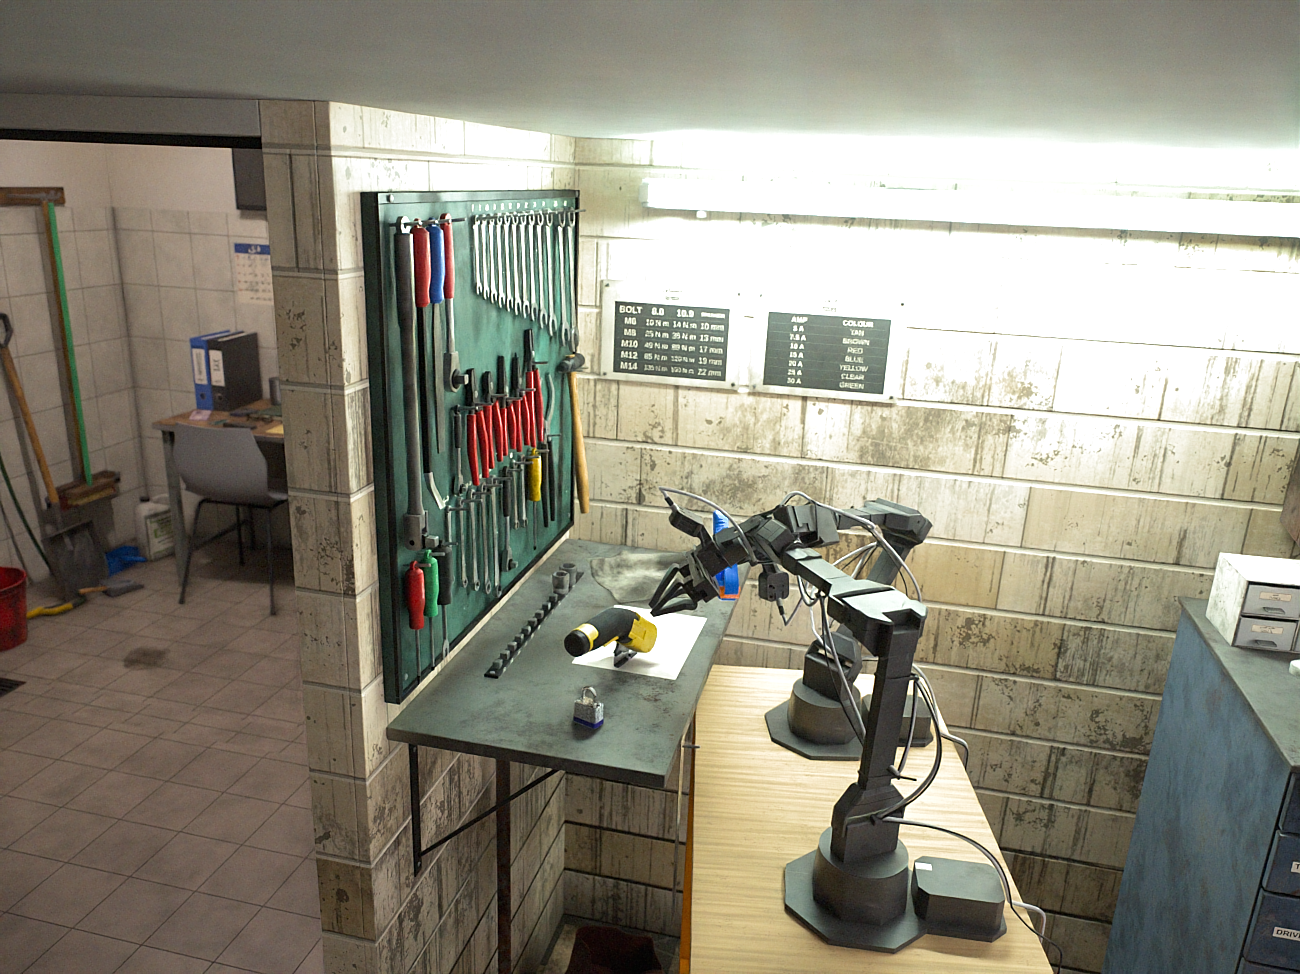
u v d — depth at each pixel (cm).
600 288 208.5
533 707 153.1
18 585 380.6
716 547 157.0
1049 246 186.0
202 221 455.3
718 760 174.0
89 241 452.8
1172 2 36.8
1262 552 192.7
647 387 212.3
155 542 473.2
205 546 494.7
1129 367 188.8
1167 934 181.1
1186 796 179.3
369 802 143.7
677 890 248.2
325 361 124.3
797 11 41.8
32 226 422.0
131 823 287.2
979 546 205.4
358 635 135.3
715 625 183.7
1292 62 51.6
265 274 455.4
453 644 161.4
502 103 107.1
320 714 140.6
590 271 208.0
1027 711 213.2
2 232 408.1
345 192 120.0
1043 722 213.0
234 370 446.0
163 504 506.6
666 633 179.6
